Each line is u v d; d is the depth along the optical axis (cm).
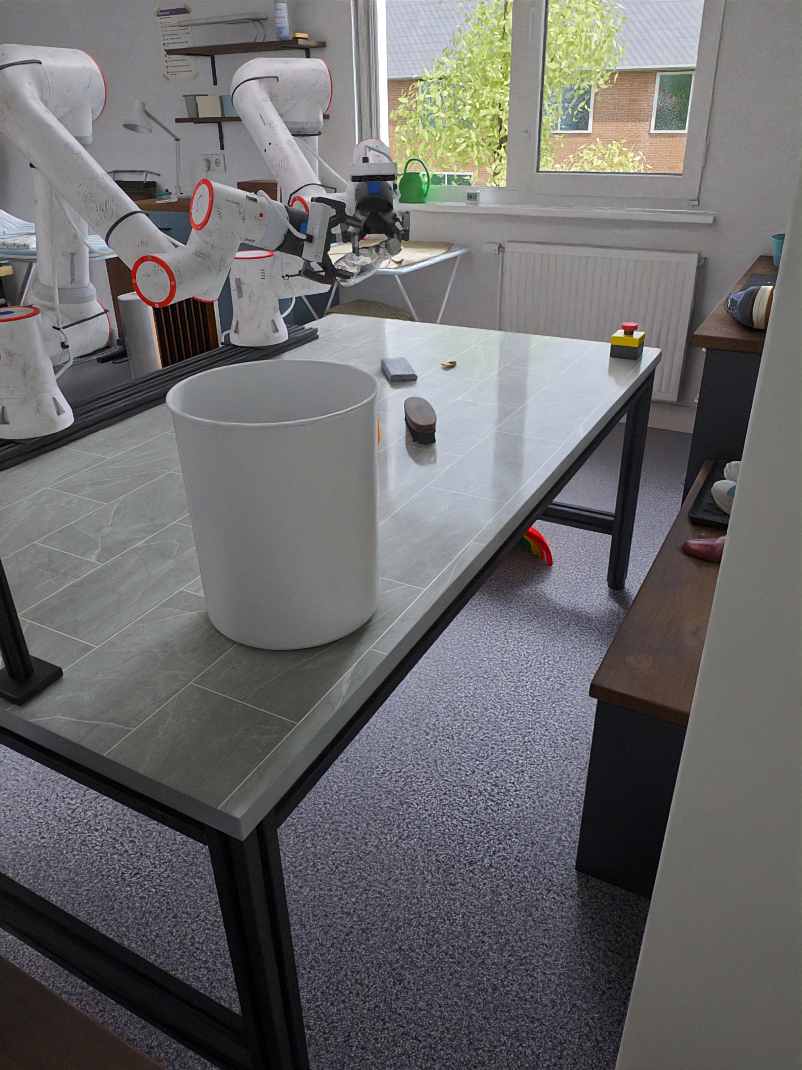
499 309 356.5
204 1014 102.9
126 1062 48.3
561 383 178.4
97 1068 48.0
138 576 106.4
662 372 330.5
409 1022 122.6
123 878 147.1
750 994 36.9
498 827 156.3
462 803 162.0
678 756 124.6
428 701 190.4
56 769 85.2
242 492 80.6
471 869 147.7
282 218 125.2
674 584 152.7
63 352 147.5
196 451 80.9
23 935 115.6
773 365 24.9
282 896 82.1
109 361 464.3
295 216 131.8
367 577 92.1
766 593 28.2
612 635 212.9
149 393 167.6
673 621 141.7
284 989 88.6
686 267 308.8
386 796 164.0
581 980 128.1
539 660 203.8
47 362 143.7
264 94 170.2
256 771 74.3
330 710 81.8
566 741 177.4
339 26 343.4
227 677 86.9
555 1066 116.4
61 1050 49.0
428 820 158.2
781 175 288.6
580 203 331.2
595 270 326.1
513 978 128.7
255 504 81.1
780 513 26.8
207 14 370.8
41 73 122.1
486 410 163.1
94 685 86.0
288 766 75.3
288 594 86.5
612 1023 121.8
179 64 389.2
